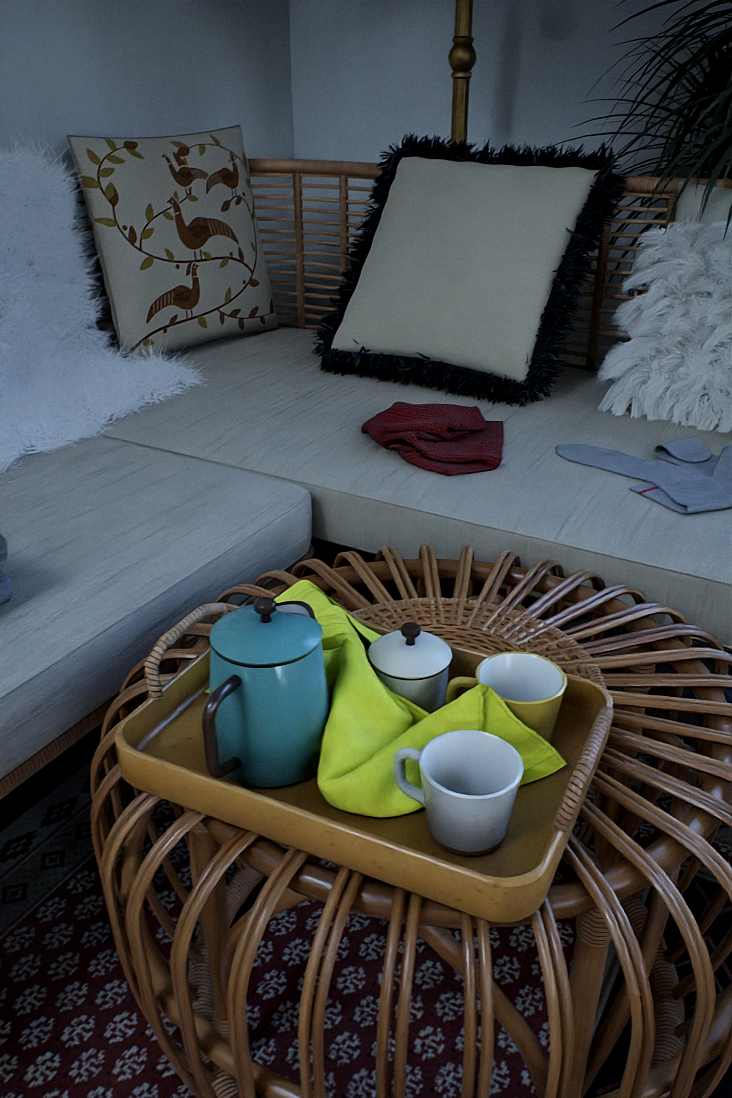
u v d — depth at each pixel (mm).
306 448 1482
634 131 2045
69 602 1058
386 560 1245
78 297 1804
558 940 659
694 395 1526
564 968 650
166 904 1229
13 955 1158
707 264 1567
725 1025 797
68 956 1157
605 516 1254
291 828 708
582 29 2016
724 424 1520
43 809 1388
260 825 723
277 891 693
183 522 1243
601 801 1165
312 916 1211
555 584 1120
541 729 783
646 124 1862
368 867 687
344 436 1524
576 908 695
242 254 2001
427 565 1135
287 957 1155
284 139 2436
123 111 1942
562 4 2016
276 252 2166
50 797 1411
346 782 726
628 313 1655
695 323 1550
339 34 2293
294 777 766
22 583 1091
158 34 1977
